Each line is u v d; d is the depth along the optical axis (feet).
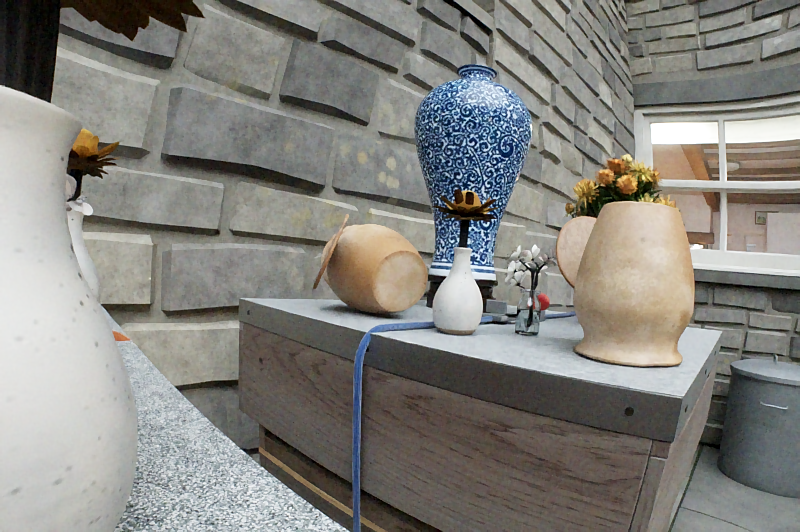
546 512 0.844
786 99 6.400
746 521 4.531
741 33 6.808
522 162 2.116
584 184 1.763
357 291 1.535
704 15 7.240
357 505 1.216
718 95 7.105
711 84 7.186
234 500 0.285
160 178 2.078
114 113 1.818
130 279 1.977
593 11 6.601
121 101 1.835
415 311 1.931
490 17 4.248
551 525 0.832
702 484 5.524
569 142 5.820
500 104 1.942
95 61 1.762
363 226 1.664
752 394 5.491
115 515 0.187
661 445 0.701
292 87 2.643
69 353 0.164
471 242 2.092
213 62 2.236
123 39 1.809
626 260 0.959
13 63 0.169
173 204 2.167
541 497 0.857
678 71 7.689
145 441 0.345
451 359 1.034
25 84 0.173
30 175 0.169
